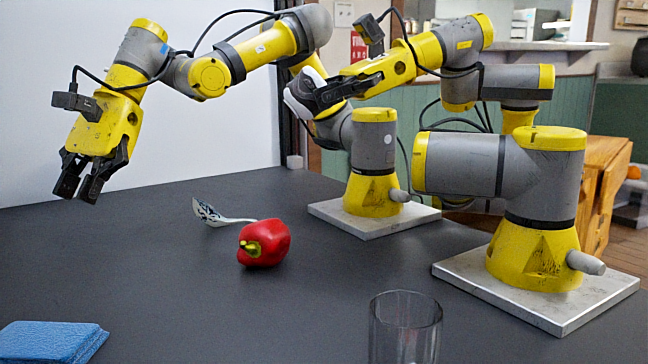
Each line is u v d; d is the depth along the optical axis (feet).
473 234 2.710
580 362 1.553
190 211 3.214
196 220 3.026
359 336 1.719
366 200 2.853
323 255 2.446
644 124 10.451
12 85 3.229
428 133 2.065
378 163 2.814
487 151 1.920
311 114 2.220
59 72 3.372
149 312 1.908
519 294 1.891
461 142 1.976
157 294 2.056
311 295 2.027
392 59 2.174
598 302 1.820
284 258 2.416
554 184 1.837
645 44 10.415
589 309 1.774
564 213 1.874
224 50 2.307
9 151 3.304
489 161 1.908
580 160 1.835
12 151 3.314
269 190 3.716
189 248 2.566
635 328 1.743
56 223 3.009
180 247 2.582
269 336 1.727
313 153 7.094
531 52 9.632
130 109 2.266
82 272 2.287
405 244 2.577
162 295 2.047
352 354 1.613
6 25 3.136
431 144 2.010
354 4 6.956
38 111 3.351
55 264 2.385
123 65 2.319
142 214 3.164
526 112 2.430
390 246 2.552
